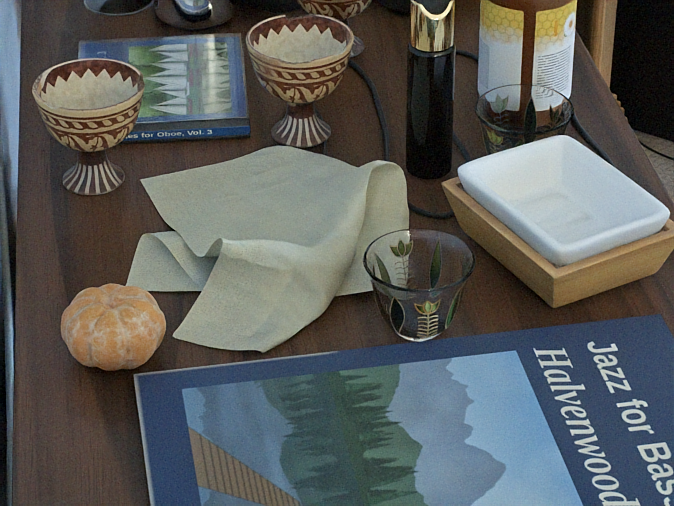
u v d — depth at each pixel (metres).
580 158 1.117
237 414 0.971
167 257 1.111
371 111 1.268
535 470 0.930
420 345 1.022
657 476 0.925
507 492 0.916
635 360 1.009
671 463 0.933
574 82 1.302
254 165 1.198
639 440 0.949
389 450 0.945
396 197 1.132
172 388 0.991
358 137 1.237
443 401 0.979
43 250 1.122
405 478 0.926
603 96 1.284
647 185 1.180
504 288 1.082
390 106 1.274
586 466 0.932
